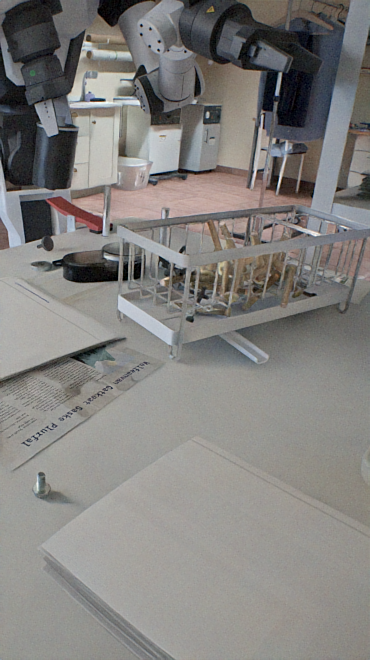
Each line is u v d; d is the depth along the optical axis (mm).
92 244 840
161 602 252
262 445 404
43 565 307
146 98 1004
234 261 561
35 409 444
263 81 3194
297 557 273
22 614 278
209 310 506
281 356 527
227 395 465
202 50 725
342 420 432
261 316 547
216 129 5984
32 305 610
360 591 252
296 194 5352
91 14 966
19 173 1143
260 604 249
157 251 484
